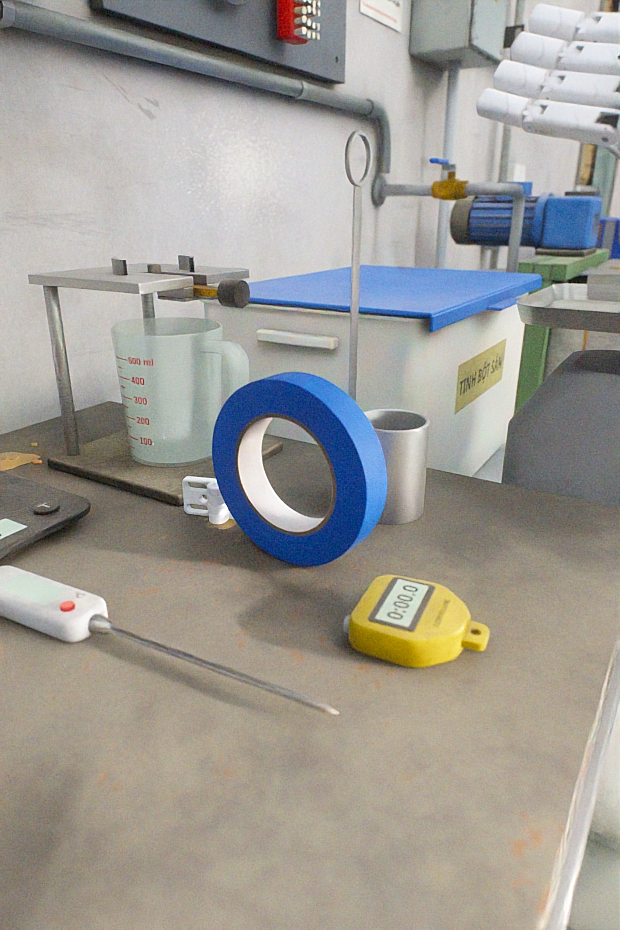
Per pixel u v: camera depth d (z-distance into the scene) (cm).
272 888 22.8
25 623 36.5
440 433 74.6
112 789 26.6
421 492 49.0
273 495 45.3
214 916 21.9
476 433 87.6
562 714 30.6
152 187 79.1
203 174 86.2
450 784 26.9
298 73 99.5
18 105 62.8
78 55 67.2
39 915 21.9
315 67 99.6
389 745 28.8
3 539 42.7
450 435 78.0
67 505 47.6
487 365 85.6
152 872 23.3
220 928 21.5
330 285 83.3
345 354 69.5
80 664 33.9
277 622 37.3
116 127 73.0
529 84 37.5
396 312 64.1
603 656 34.5
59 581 41.3
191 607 38.7
